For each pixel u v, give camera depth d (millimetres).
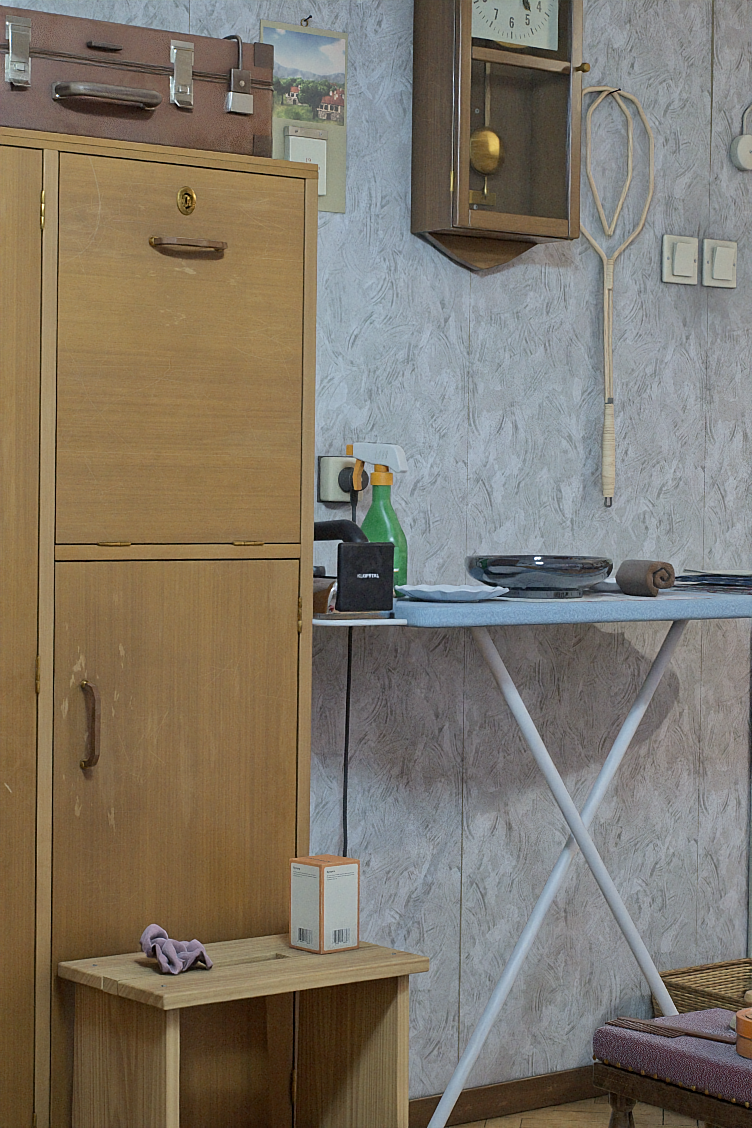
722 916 4085
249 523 2951
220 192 2908
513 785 3779
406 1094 2841
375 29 3559
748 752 4112
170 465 2876
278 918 2998
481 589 3255
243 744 2956
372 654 3595
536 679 3802
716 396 4034
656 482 3953
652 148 3900
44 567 2772
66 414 2785
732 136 4037
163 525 2873
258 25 3428
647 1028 3217
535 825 3811
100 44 2823
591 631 3872
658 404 3950
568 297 3817
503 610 3240
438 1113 3453
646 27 3905
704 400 4016
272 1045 2999
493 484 3732
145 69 2879
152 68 2886
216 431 2916
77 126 2823
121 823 2850
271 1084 3000
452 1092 3463
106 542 2821
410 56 3601
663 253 3938
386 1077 2849
